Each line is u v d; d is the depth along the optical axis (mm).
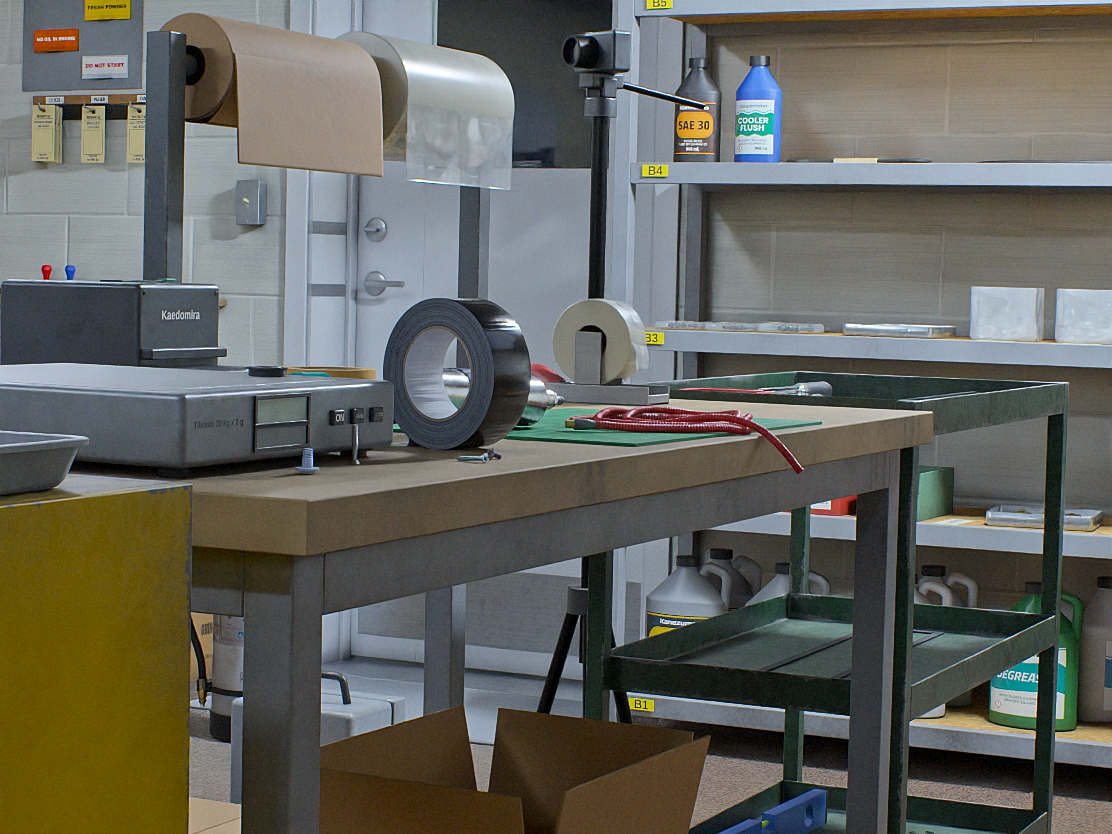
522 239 5900
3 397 1704
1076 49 5056
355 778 2286
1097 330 5062
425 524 1670
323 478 1686
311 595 1593
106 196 6212
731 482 2279
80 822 1323
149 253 2376
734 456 2202
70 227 6269
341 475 1714
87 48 6216
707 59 5083
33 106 6240
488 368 1948
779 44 5358
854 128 5287
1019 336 5140
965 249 5185
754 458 2249
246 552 1586
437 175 5999
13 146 6343
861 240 5291
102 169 6214
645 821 2402
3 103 6351
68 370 1907
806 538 3673
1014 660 3286
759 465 2262
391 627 6117
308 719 1597
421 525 1665
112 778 1349
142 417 1650
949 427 2940
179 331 2211
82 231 6251
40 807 1290
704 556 5496
